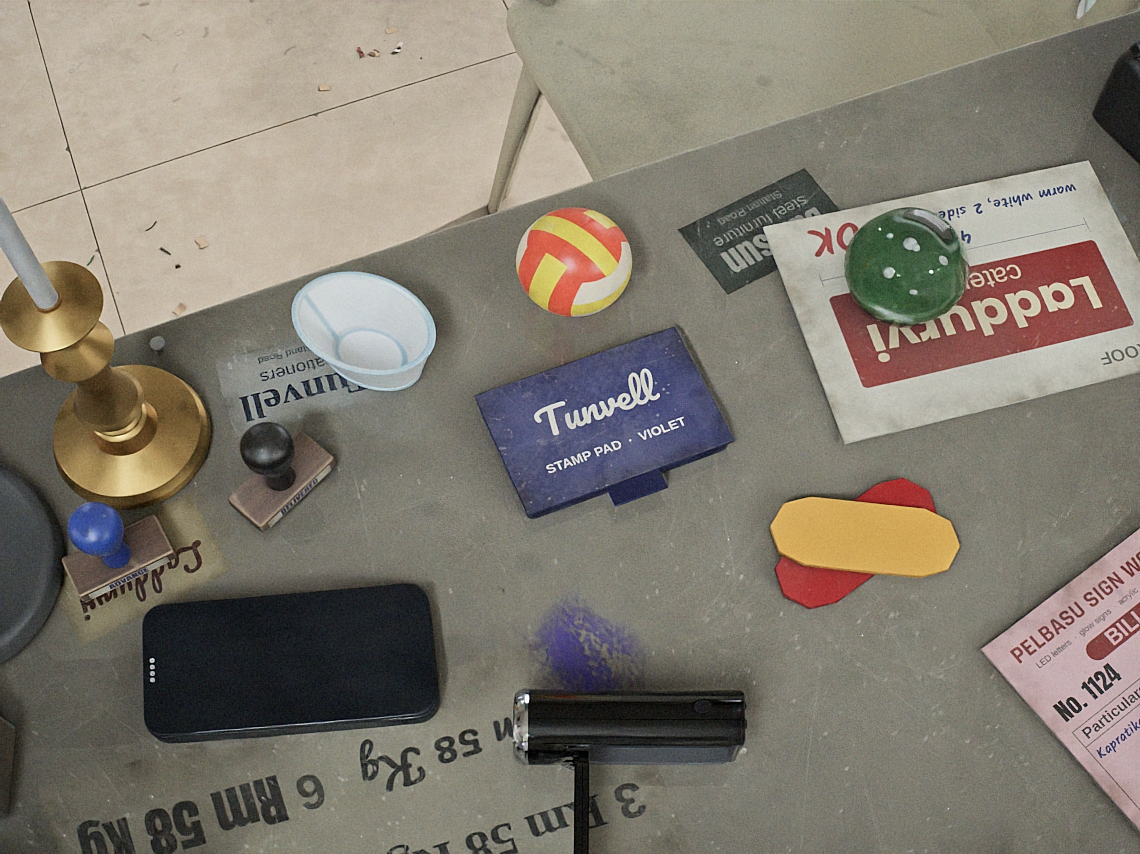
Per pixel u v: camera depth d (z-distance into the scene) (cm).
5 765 75.2
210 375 88.4
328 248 192.1
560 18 155.4
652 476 83.7
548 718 72.9
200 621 79.3
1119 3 136.8
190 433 84.7
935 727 78.9
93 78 205.0
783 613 82.0
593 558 83.4
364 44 208.1
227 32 209.0
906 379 88.2
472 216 194.7
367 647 78.8
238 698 77.2
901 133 97.6
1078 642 80.4
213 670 77.9
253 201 195.4
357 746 78.0
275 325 90.1
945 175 96.1
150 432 83.8
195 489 84.9
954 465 86.3
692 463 86.2
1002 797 77.0
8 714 78.2
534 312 90.8
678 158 96.3
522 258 86.9
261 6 211.4
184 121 201.5
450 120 202.0
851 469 86.2
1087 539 84.2
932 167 96.3
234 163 198.3
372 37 208.7
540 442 84.6
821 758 78.0
